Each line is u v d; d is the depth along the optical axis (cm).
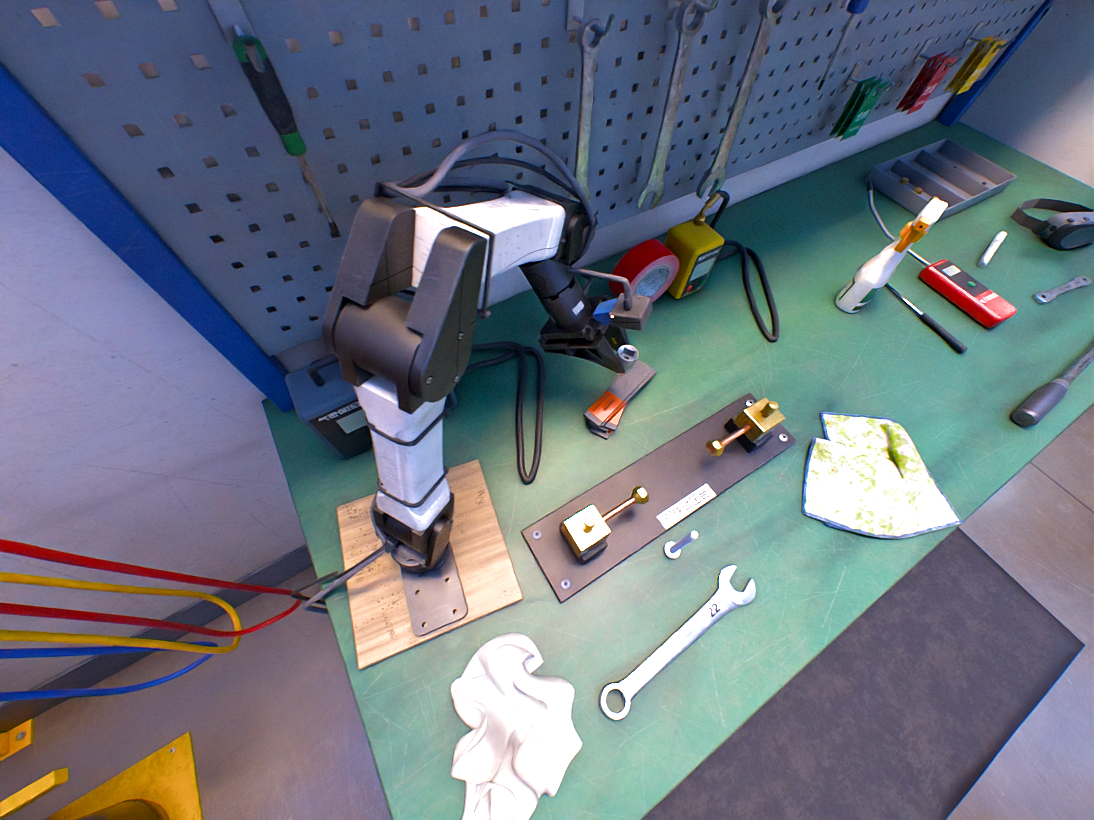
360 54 41.7
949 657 126.4
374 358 30.4
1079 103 113.7
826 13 69.9
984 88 121.1
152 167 39.9
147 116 37.2
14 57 31.5
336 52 40.6
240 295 53.3
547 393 75.0
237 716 113.2
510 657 51.7
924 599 134.3
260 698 115.3
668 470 67.4
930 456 71.6
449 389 33.9
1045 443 73.8
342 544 59.8
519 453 67.8
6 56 31.3
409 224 30.7
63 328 49.3
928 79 93.4
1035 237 102.8
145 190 40.9
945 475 70.0
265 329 58.7
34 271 44.2
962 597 135.1
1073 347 85.3
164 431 67.1
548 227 42.9
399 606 56.1
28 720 111.0
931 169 114.8
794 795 109.2
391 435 36.3
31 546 44.4
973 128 132.1
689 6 51.5
